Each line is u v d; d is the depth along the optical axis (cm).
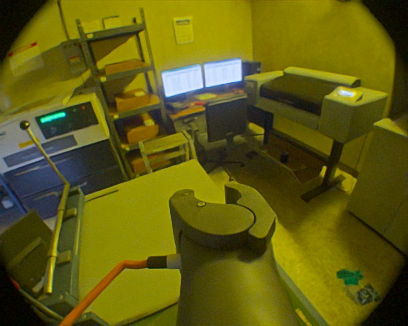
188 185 90.2
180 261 13.4
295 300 43.5
